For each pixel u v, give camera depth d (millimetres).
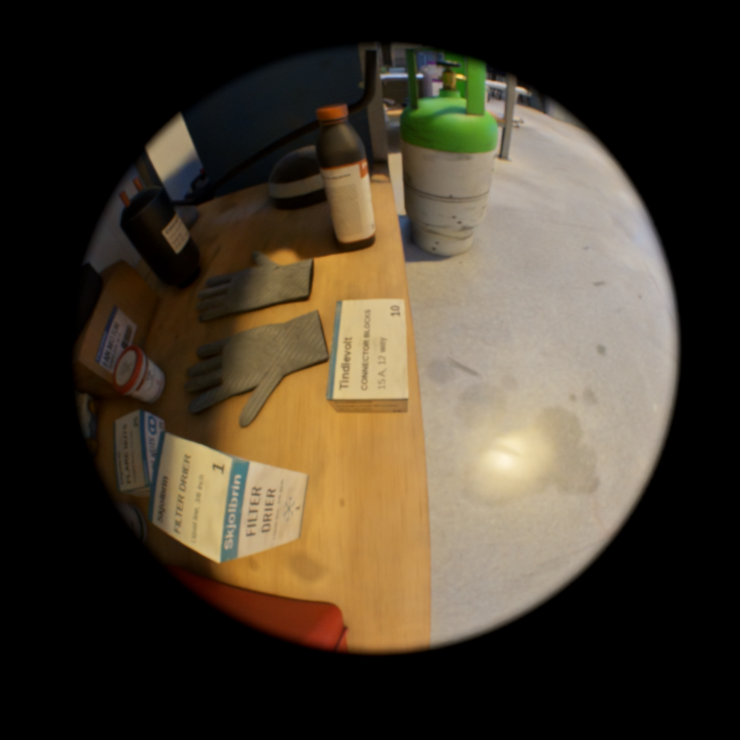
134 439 249
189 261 410
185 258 398
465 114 382
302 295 381
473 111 374
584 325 584
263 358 333
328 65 397
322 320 371
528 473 444
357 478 269
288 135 369
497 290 660
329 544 235
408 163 531
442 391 549
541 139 1333
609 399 481
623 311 590
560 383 522
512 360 564
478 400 530
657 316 564
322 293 395
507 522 404
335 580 213
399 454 278
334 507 255
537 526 386
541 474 438
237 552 130
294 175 470
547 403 506
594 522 354
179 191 748
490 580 347
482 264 708
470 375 559
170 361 368
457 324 622
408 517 244
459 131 402
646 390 466
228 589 185
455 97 389
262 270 417
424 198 577
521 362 559
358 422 299
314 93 472
